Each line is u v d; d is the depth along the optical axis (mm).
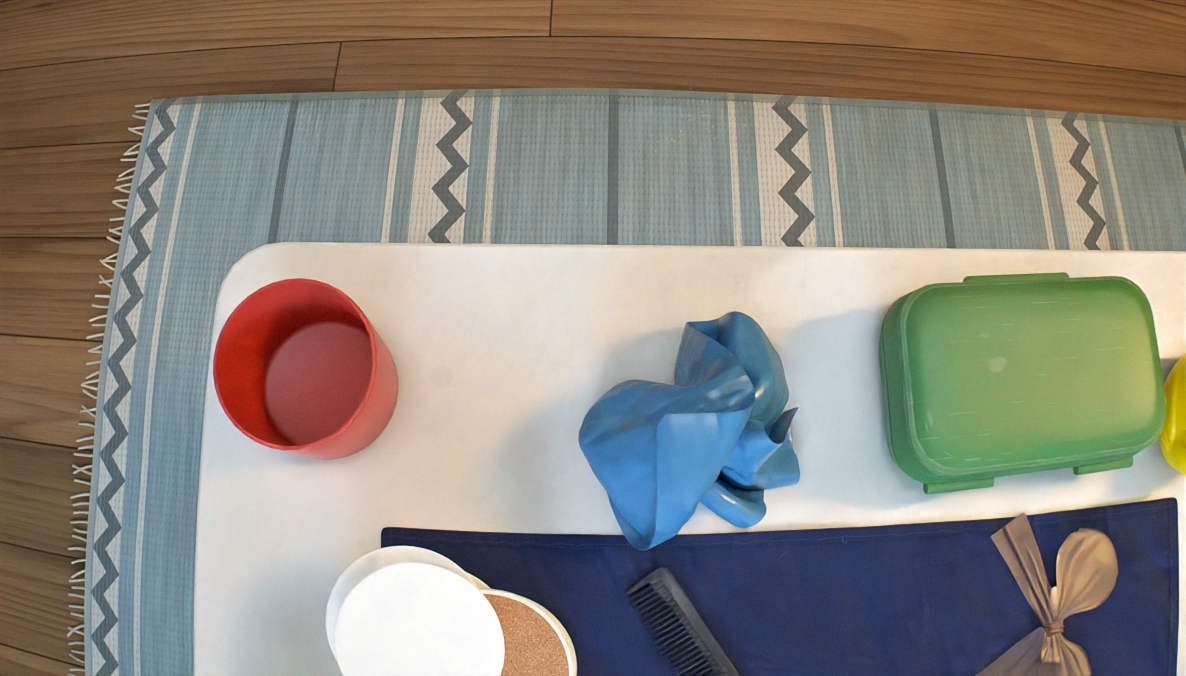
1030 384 435
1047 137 1133
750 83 1159
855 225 1087
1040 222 1090
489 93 1148
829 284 517
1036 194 1104
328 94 1150
